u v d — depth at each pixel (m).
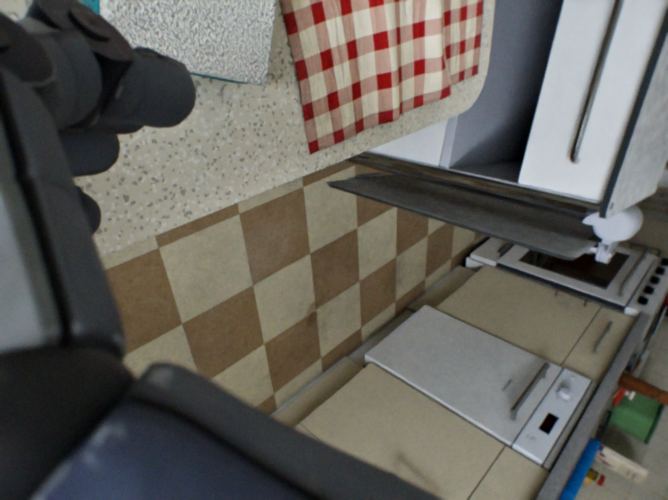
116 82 0.059
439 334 1.850
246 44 0.228
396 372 1.679
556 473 1.252
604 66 0.572
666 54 0.554
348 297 1.754
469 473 1.311
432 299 2.188
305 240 1.464
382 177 1.184
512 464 1.326
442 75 0.401
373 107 0.367
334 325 1.747
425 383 1.620
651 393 1.519
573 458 1.288
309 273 1.533
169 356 1.214
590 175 0.625
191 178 0.269
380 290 1.915
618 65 0.577
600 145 0.609
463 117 0.767
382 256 1.838
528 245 0.729
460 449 1.383
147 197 0.253
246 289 1.343
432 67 0.395
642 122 0.583
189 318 1.222
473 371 1.654
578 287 2.022
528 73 0.902
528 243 0.734
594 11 0.585
